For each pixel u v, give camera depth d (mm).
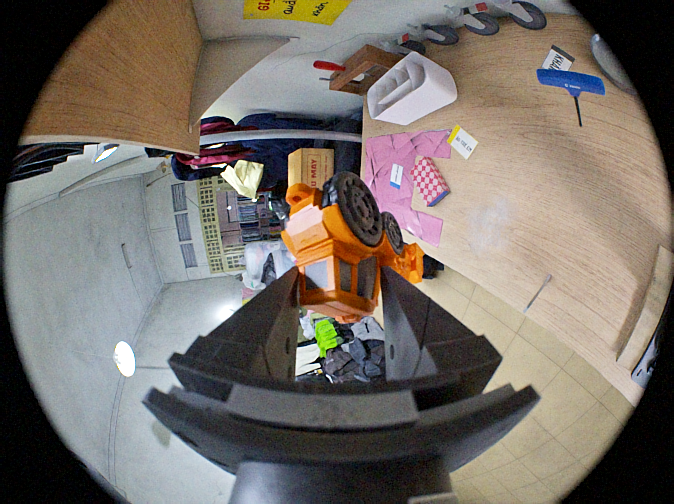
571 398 286
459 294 1196
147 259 4241
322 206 112
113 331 2037
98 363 1219
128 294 2977
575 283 153
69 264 1061
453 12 127
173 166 656
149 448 869
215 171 792
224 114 1017
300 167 885
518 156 229
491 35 142
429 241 480
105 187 2127
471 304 1101
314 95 880
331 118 1418
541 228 215
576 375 322
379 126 587
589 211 121
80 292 1280
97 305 1723
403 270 155
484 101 251
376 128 604
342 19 264
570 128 113
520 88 168
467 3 106
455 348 52
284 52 422
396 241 161
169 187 4332
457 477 806
